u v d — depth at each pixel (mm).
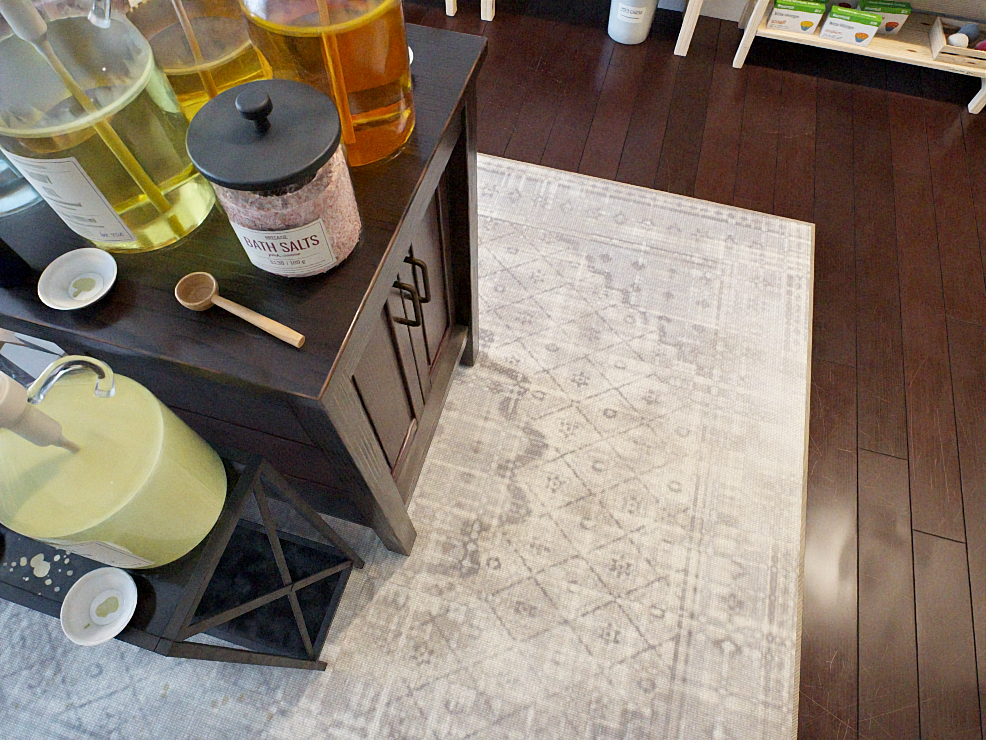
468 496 1433
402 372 1076
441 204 1031
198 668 1252
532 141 2015
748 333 1656
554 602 1321
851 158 1992
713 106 2108
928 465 1482
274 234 563
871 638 1294
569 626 1298
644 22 2193
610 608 1316
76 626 625
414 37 842
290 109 548
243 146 525
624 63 2216
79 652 1264
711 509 1422
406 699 1229
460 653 1271
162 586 658
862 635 1296
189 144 527
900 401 1566
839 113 2098
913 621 1310
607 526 1401
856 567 1365
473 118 933
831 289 1735
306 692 1233
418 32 848
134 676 1244
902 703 1234
